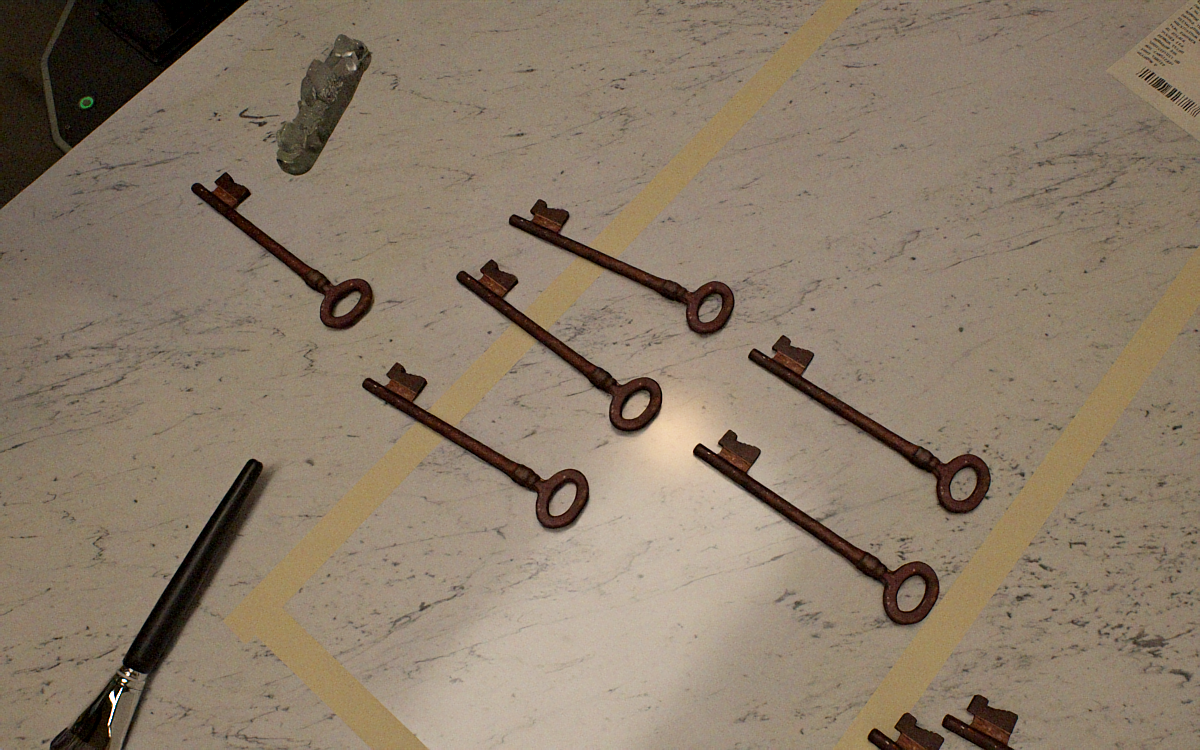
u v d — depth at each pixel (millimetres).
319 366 560
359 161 610
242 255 588
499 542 518
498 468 526
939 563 505
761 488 515
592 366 543
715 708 483
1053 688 481
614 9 646
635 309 565
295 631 505
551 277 575
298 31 650
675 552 512
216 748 485
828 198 587
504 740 482
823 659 490
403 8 653
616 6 647
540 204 587
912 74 618
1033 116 603
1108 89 608
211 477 538
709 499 522
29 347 571
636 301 567
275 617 508
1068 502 514
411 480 532
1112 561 502
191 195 606
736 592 504
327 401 551
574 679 491
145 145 621
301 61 640
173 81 638
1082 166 589
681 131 609
